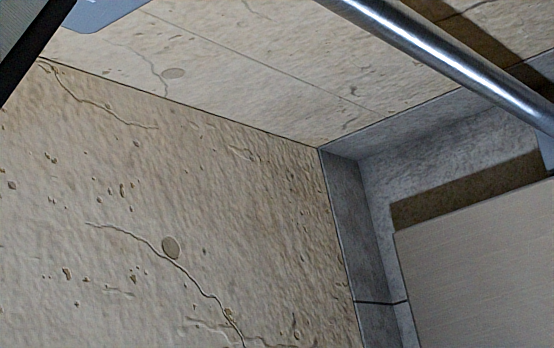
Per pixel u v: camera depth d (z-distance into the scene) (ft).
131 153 2.878
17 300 2.307
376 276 3.931
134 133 2.924
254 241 3.280
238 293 3.093
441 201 3.920
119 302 2.606
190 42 2.802
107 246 2.644
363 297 3.771
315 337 3.397
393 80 3.405
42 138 2.576
